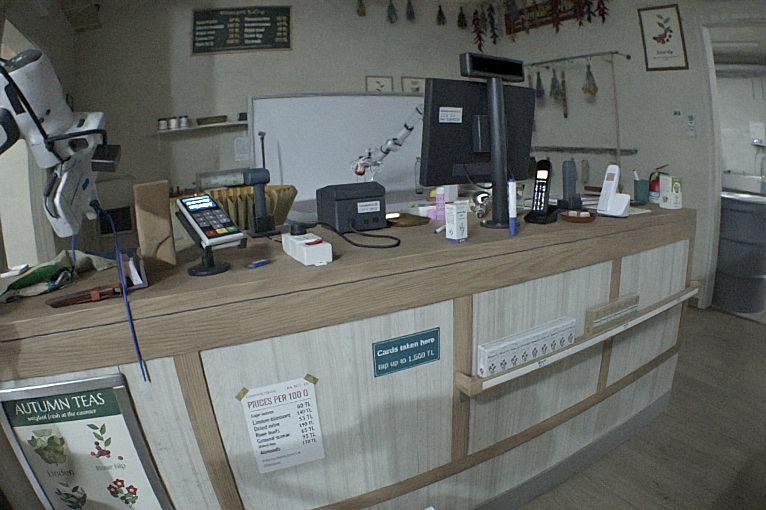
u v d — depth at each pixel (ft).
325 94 11.050
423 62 14.470
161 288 2.475
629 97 10.089
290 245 3.128
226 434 2.651
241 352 2.606
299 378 2.809
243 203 5.469
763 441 4.065
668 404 5.646
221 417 2.616
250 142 10.466
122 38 10.011
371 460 3.204
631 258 4.204
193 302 2.407
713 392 5.631
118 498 2.336
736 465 3.860
